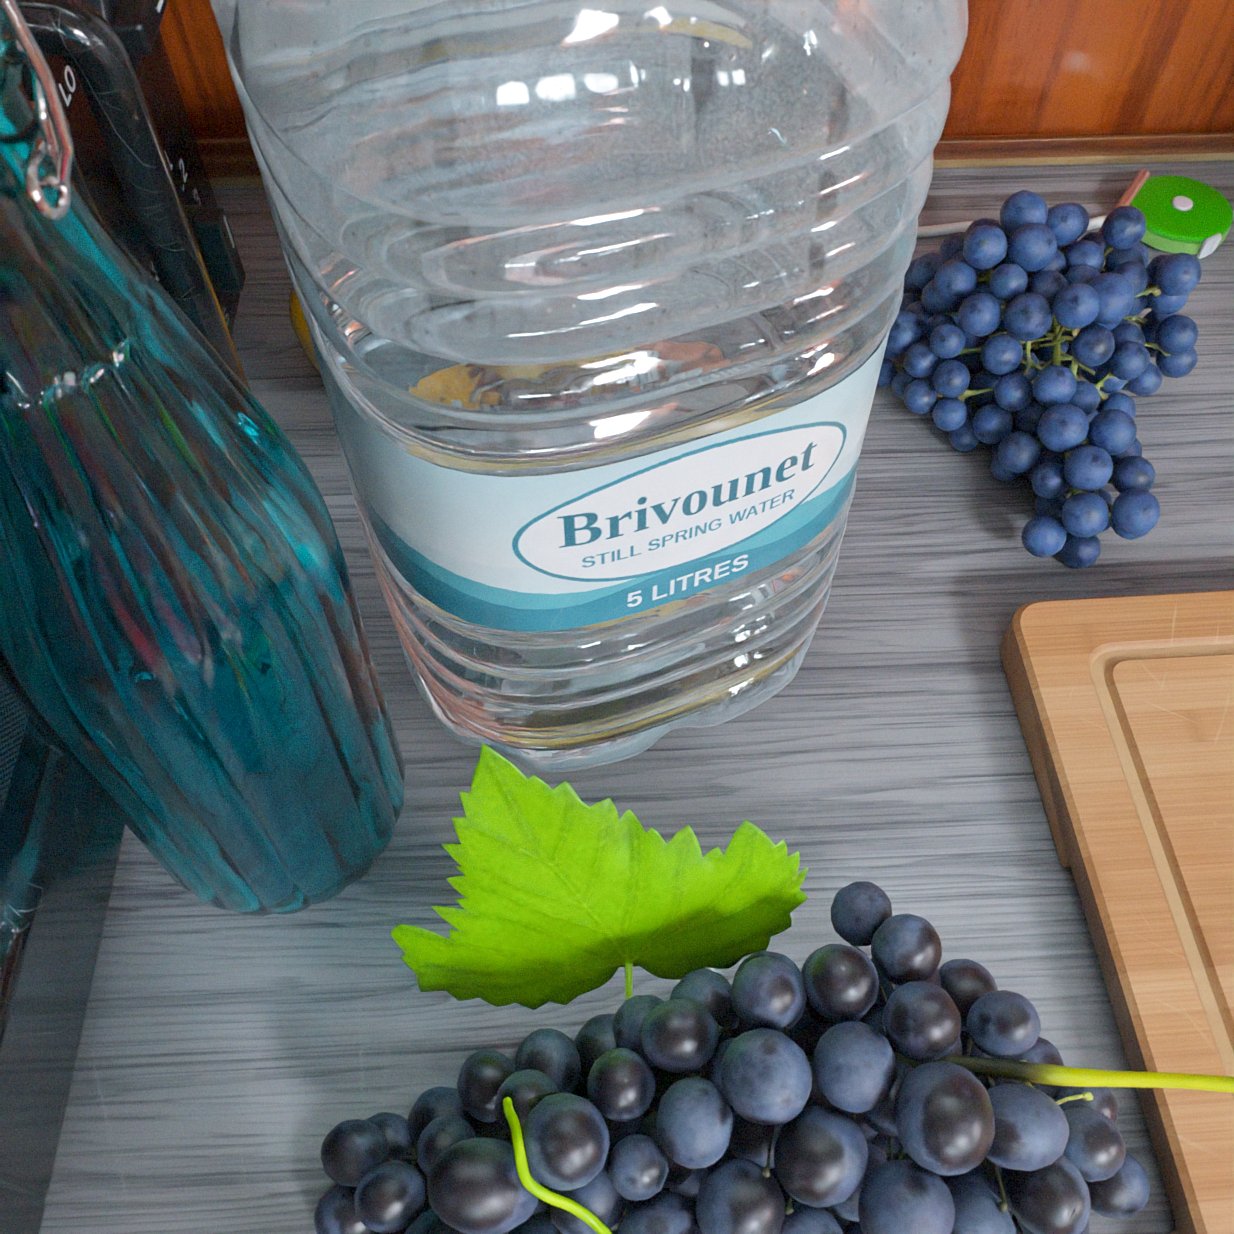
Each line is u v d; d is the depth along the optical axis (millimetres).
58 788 338
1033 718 412
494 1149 288
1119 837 379
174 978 374
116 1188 340
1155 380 498
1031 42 566
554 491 288
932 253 496
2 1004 303
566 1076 321
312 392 520
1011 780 415
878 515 482
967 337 478
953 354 474
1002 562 469
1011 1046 296
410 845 400
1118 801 386
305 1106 352
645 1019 299
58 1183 340
